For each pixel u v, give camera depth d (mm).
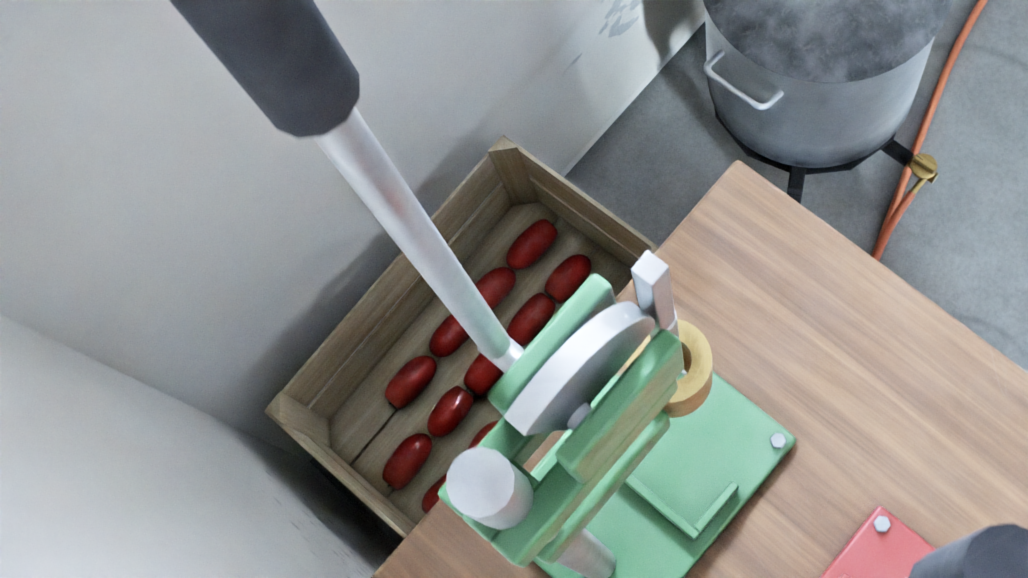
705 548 951
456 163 1648
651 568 951
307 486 1666
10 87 908
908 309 998
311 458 1918
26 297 1088
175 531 911
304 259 1478
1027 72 1945
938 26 1461
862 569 925
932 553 383
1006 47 1965
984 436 954
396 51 1337
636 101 2035
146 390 1333
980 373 971
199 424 1416
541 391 468
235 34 236
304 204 1393
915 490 950
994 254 1857
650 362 496
